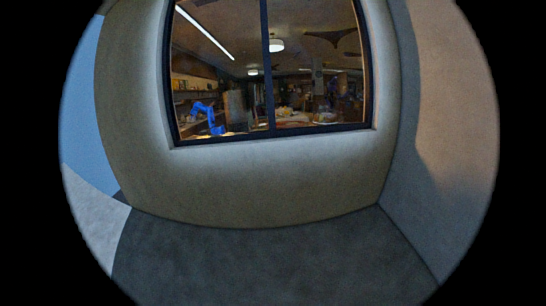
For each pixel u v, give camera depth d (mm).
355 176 1022
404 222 722
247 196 988
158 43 576
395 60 730
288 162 917
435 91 469
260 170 920
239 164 894
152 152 810
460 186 249
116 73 528
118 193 1170
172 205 998
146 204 997
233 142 903
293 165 928
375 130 915
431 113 543
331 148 913
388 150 981
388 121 890
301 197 1032
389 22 615
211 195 968
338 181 1016
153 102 695
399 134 919
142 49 539
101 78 467
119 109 644
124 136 729
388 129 913
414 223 598
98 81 458
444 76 354
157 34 530
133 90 630
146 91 659
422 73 547
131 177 868
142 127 736
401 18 506
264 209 1047
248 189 966
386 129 911
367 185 1081
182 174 890
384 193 1100
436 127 508
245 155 877
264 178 944
